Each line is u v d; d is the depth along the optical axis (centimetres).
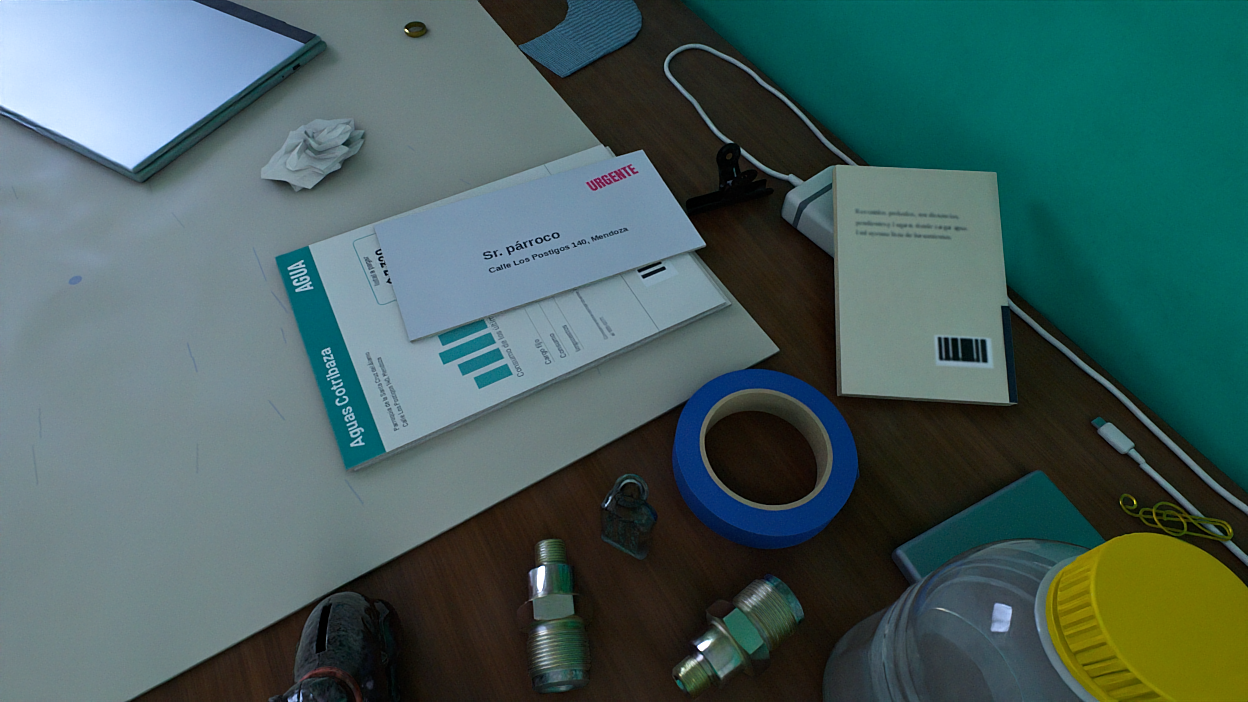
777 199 57.8
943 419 46.1
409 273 51.0
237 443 43.9
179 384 46.3
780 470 43.8
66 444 43.7
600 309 49.8
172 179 57.6
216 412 45.2
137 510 41.3
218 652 37.0
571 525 41.6
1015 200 52.3
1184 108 40.1
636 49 69.8
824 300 51.7
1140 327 47.9
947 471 44.0
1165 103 40.8
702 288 51.1
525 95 64.8
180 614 38.0
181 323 49.2
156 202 56.0
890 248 48.6
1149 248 45.1
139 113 59.8
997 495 41.7
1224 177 39.8
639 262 52.1
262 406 45.5
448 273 51.1
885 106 59.6
